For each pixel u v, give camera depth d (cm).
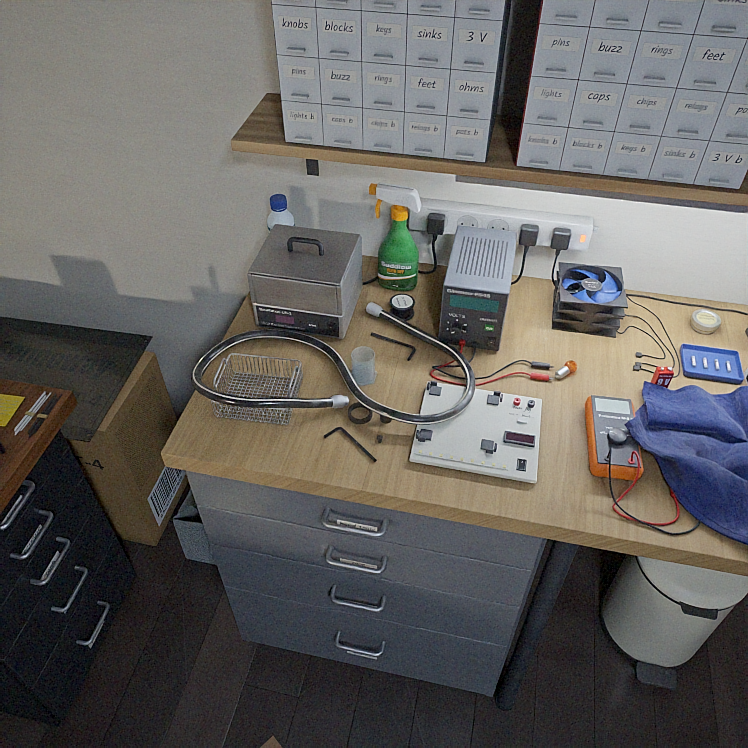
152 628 178.4
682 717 162.5
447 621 133.7
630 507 103.1
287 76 105.0
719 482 101.1
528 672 170.1
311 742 159.2
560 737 159.6
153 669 171.1
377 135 108.6
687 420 111.9
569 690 167.0
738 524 100.1
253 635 161.5
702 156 99.6
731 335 129.6
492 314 120.2
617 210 128.1
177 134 137.6
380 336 129.3
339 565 120.0
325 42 100.1
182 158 141.4
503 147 111.7
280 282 121.9
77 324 187.1
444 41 96.3
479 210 131.6
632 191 104.8
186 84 129.4
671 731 160.4
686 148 99.3
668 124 97.5
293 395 119.5
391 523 112.8
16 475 122.7
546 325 131.9
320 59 102.0
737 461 105.4
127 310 178.5
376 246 146.2
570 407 117.2
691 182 102.7
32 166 151.6
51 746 158.9
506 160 108.7
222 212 149.0
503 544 109.8
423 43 97.1
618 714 163.1
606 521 101.5
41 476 137.4
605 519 101.7
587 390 120.0
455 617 131.7
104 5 122.1
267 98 125.1
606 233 132.0
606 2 88.5
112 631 178.0
